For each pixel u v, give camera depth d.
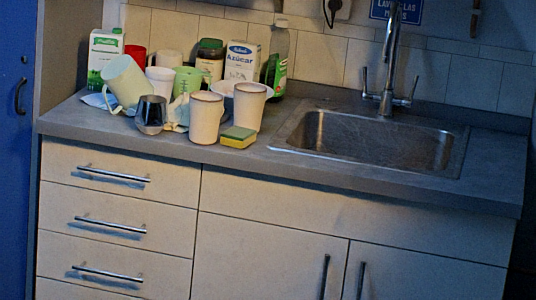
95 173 3.061
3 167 3.252
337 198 2.912
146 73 3.189
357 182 2.845
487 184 2.875
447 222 2.858
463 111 3.330
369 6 3.333
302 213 2.947
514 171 2.991
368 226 2.912
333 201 2.917
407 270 2.918
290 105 3.360
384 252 2.920
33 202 3.259
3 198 3.279
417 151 3.292
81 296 3.174
